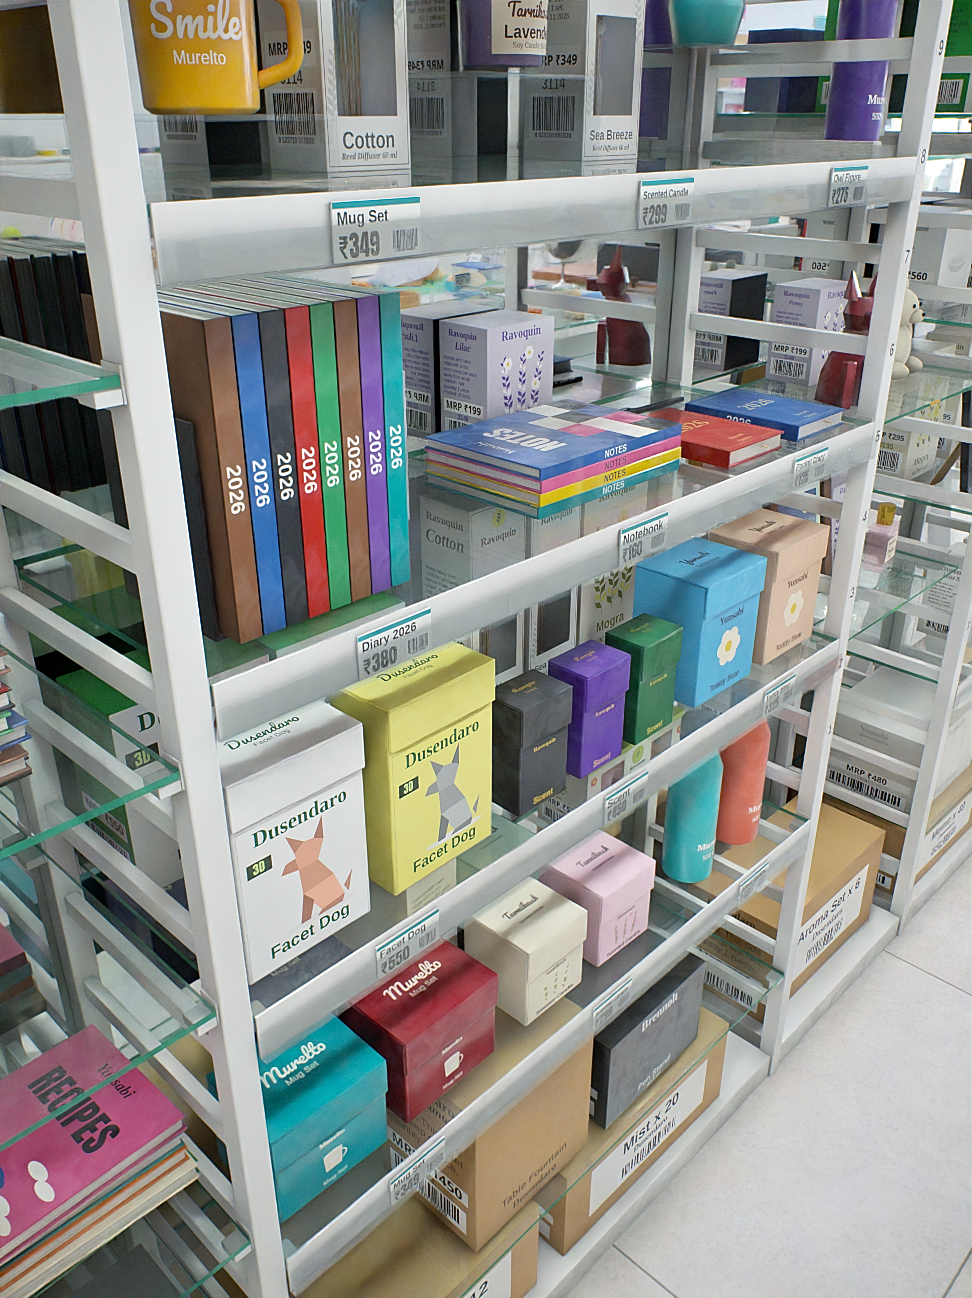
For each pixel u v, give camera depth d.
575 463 0.960
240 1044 0.795
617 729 1.103
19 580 0.847
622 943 1.262
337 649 0.741
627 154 1.054
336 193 0.628
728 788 1.410
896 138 1.568
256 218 0.595
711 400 1.265
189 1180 0.906
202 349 0.637
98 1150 0.861
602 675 1.045
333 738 0.804
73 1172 0.843
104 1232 0.858
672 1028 1.432
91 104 0.514
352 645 0.751
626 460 1.015
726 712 1.205
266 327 0.658
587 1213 1.414
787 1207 1.516
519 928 1.145
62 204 0.572
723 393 1.296
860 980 1.912
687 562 1.205
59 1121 0.885
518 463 0.945
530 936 1.134
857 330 1.349
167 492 0.609
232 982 0.769
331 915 0.870
